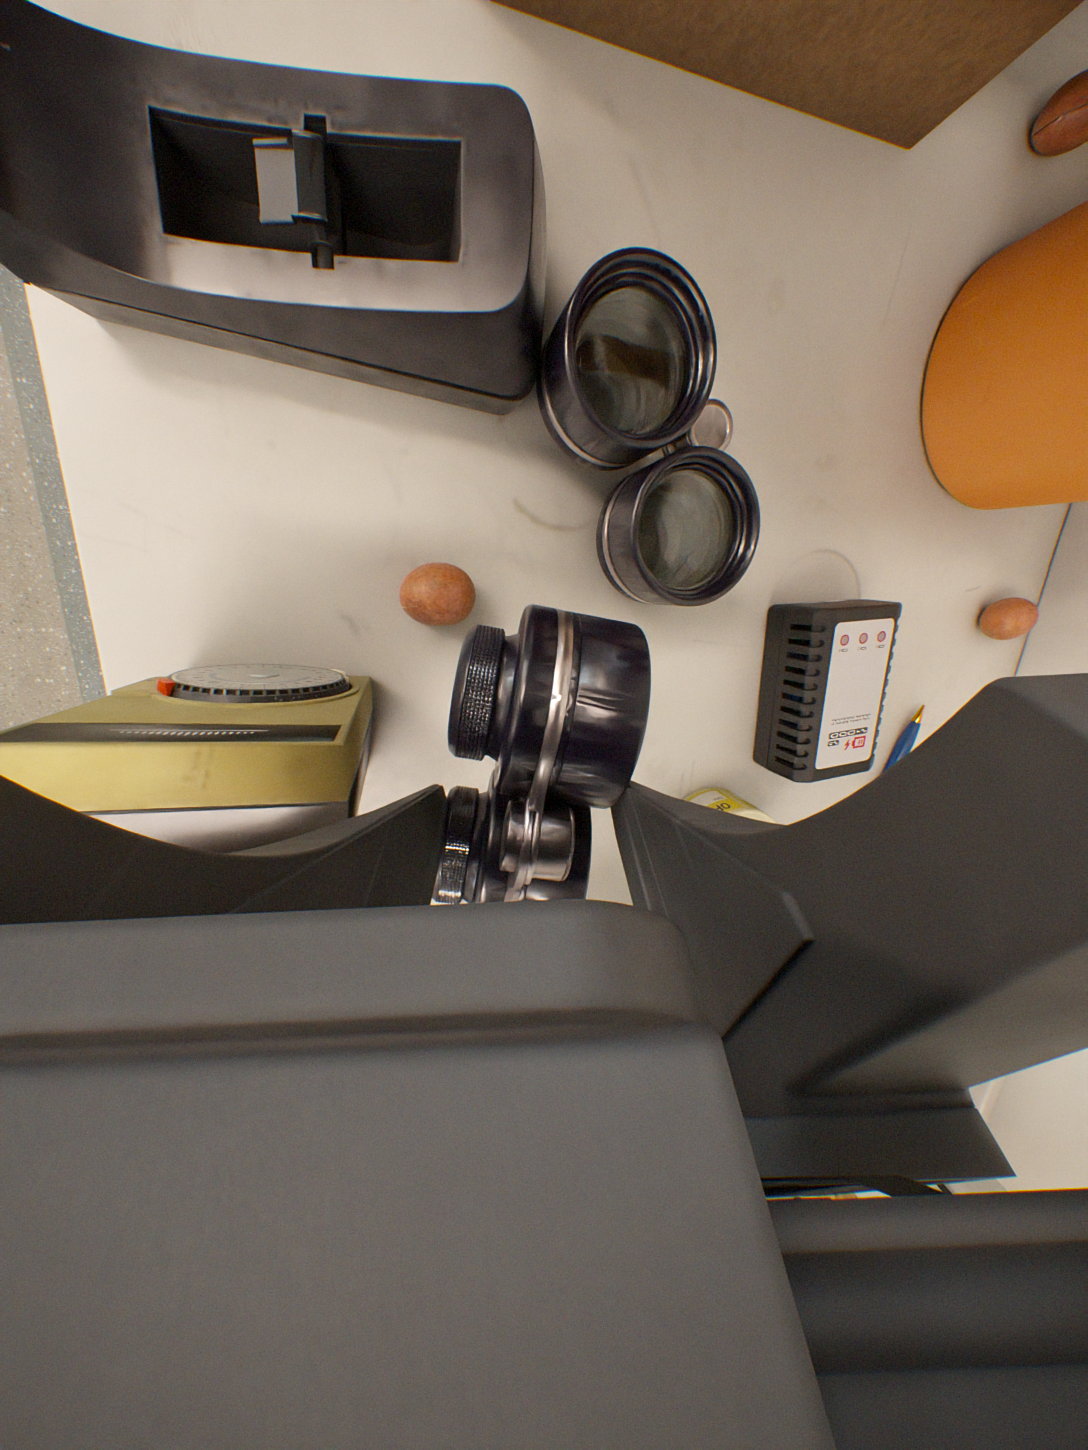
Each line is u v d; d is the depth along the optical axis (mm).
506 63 147
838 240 193
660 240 173
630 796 107
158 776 90
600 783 108
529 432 178
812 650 208
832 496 225
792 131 177
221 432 150
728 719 243
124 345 138
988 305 196
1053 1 142
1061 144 198
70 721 97
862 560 241
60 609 852
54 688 881
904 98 171
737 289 186
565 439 159
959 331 206
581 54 152
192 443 149
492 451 176
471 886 134
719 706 239
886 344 212
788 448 211
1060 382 177
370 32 136
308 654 175
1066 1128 295
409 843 101
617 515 161
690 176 171
